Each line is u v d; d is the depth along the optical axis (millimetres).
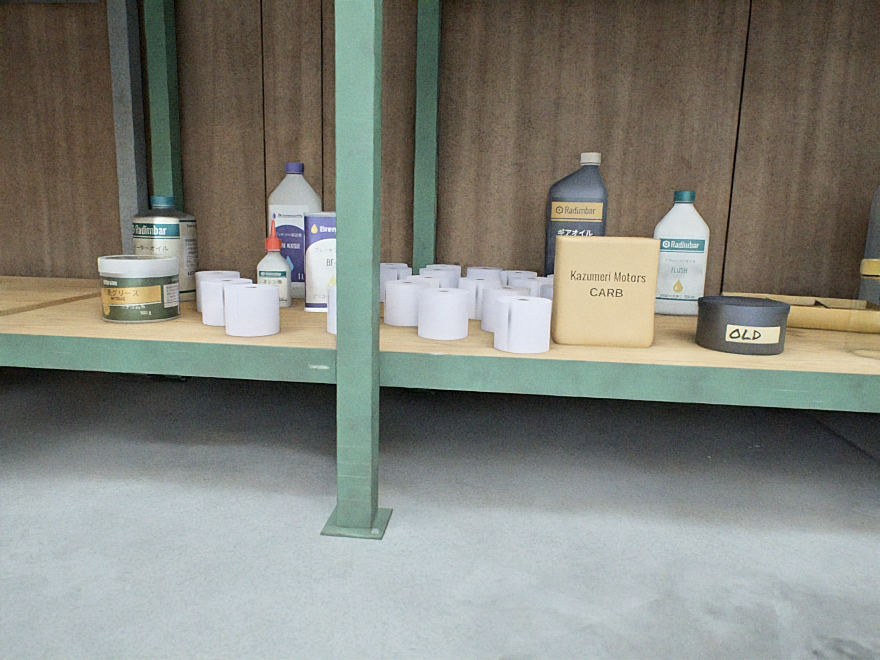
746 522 757
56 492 791
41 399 1165
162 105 1219
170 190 1246
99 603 573
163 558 649
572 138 1206
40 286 1202
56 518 726
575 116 1198
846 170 1163
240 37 1242
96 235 1345
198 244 1324
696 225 1006
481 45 1195
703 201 1199
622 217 1221
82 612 560
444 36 1199
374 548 678
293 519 737
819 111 1151
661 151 1192
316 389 1272
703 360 710
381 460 918
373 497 714
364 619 560
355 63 625
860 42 1125
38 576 612
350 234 655
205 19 1243
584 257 758
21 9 1280
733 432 1076
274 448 954
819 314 923
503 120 1214
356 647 524
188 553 659
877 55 1125
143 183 1275
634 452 973
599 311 768
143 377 1315
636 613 578
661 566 657
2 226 1365
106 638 527
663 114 1181
